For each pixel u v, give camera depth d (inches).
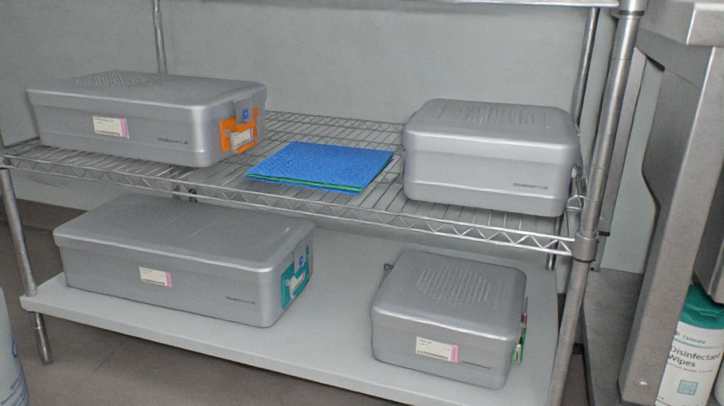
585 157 54.18
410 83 57.16
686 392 34.10
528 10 51.23
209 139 41.19
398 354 41.30
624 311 46.60
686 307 33.10
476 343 38.34
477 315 39.63
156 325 46.39
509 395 39.44
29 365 52.88
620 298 48.55
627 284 50.90
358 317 48.22
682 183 25.44
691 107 24.85
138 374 52.05
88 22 67.08
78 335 57.49
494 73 54.16
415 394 39.50
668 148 37.35
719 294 25.59
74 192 77.84
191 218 52.17
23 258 48.59
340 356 43.11
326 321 47.53
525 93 53.90
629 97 46.62
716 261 25.92
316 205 65.95
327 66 59.37
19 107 75.50
